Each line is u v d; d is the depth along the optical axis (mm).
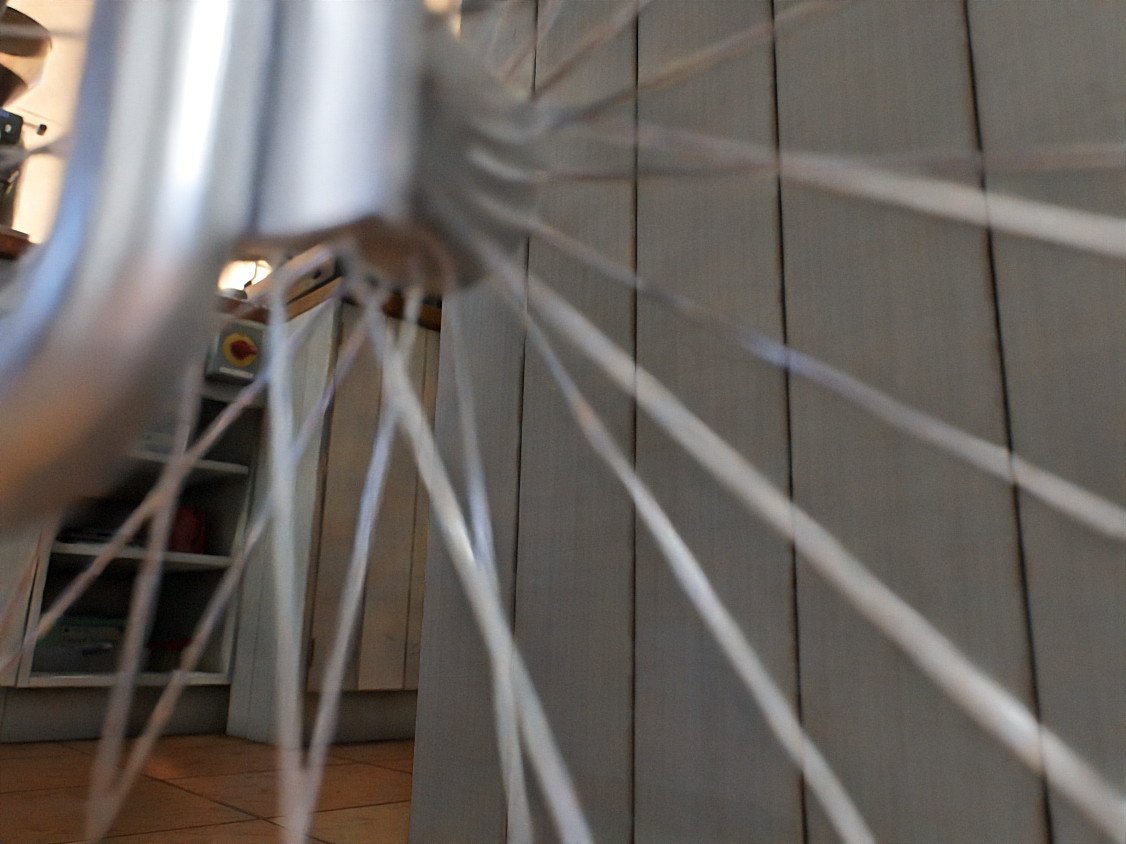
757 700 407
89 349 99
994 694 333
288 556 131
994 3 385
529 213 179
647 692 455
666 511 468
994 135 374
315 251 1992
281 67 123
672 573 457
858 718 370
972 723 337
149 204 100
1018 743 85
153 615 2171
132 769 176
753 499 100
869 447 390
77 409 101
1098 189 340
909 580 365
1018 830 319
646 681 457
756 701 407
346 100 115
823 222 430
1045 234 93
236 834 916
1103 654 310
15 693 1592
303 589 1653
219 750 1553
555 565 523
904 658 361
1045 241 351
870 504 384
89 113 102
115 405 102
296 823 123
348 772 1346
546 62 628
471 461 161
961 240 376
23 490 105
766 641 409
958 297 372
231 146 109
